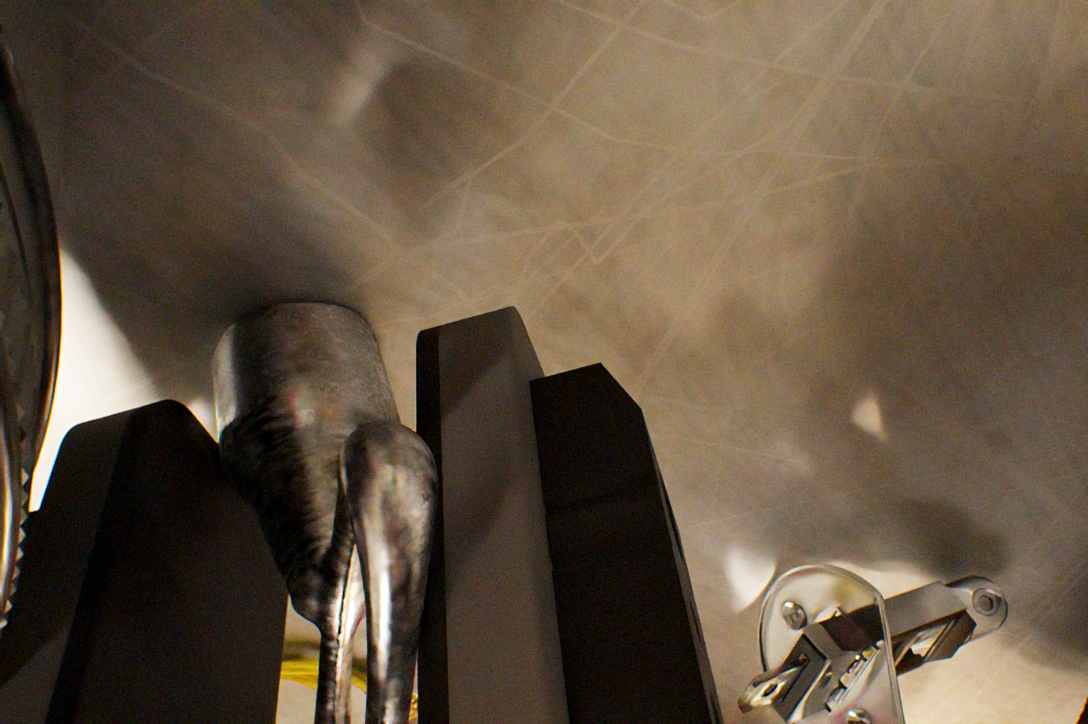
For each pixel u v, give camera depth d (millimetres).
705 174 88
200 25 67
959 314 109
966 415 121
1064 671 176
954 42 87
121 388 82
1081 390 125
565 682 52
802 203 93
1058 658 172
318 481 69
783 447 114
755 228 93
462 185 81
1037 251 107
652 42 78
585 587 56
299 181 76
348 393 74
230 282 80
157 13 66
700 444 109
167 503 68
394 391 92
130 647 60
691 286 95
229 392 76
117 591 60
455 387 63
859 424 116
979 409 121
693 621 58
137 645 61
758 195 91
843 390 111
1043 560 149
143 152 71
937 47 87
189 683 65
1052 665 173
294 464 70
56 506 65
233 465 74
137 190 73
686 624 52
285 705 114
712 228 92
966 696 170
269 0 68
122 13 65
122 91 68
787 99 86
